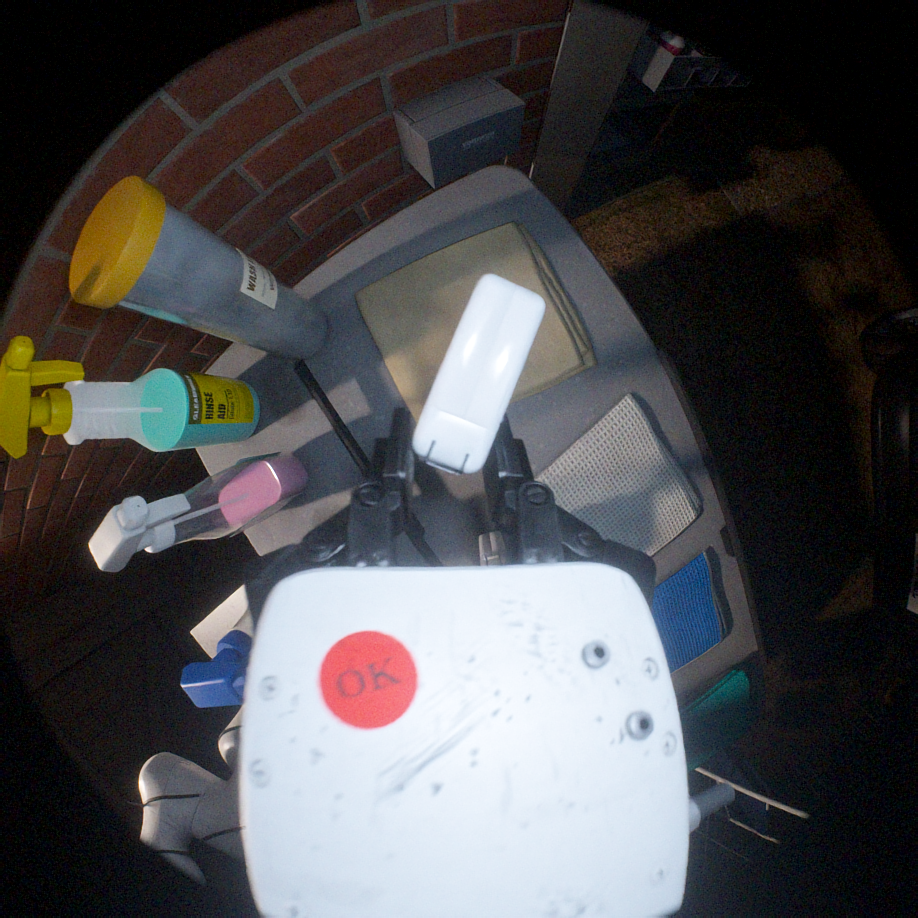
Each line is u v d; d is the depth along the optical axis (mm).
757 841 1498
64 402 125
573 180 694
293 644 57
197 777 249
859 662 1271
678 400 354
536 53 242
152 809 164
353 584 70
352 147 322
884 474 682
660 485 363
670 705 51
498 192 321
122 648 825
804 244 895
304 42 131
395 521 106
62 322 209
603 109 411
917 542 523
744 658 412
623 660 58
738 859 681
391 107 282
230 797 246
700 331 1017
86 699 543
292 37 118
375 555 83
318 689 50
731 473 1098
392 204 502
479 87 275
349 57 175
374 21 137
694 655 397
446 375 107
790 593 1176
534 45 225
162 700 855
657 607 386
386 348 346
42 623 529
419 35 175
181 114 132
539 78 299
